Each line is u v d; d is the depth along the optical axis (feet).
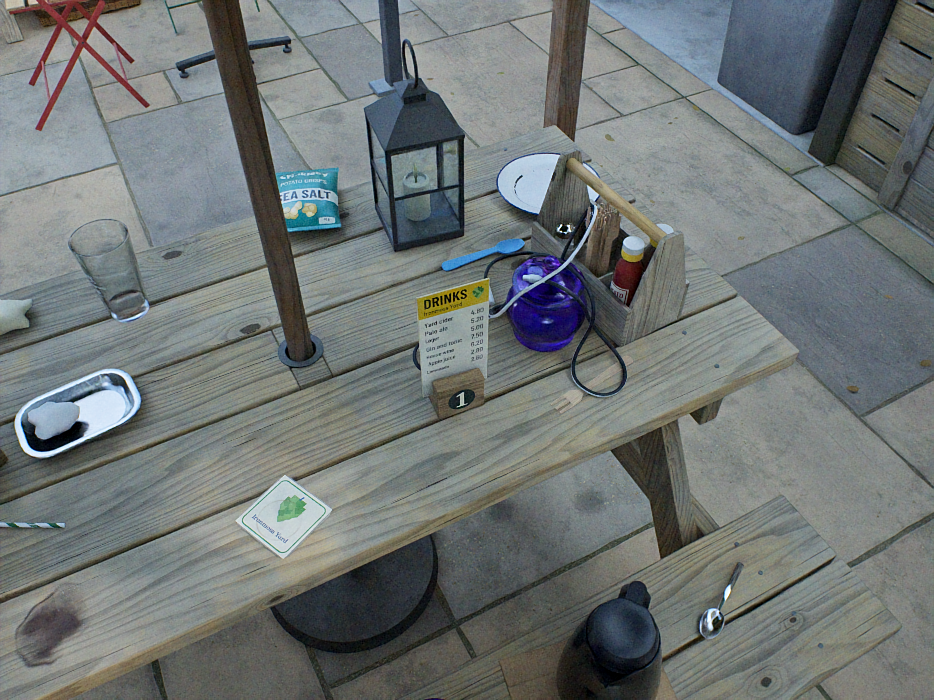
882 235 8.482
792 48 9.238
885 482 6.384
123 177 9.235
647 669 3.334
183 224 8.627
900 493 6.314
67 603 3.162
